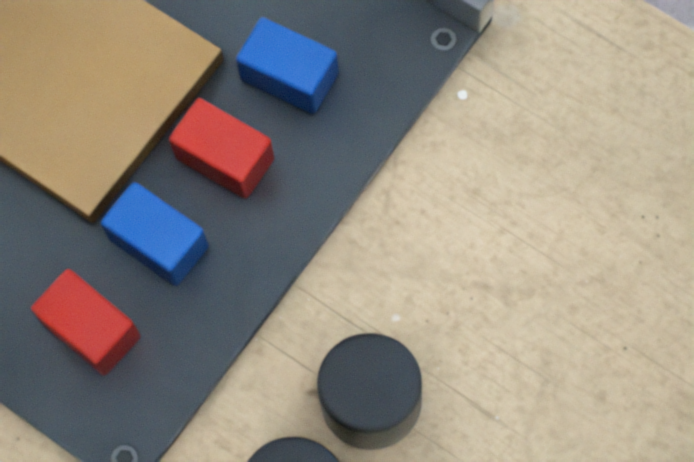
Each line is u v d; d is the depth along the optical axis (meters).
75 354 0.760
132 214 0.753
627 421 0.746
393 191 0.785
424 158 0.789
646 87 0.796
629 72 0.799
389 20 0.806
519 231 0.776
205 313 0.763
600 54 0.802
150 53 0.792
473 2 0.781
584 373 0.753
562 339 0.759
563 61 0.802
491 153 0.789
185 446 0.750
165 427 0.747
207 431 0.752
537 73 0.801
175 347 0.759
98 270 0.772
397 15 0.807
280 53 0.775
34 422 0.750
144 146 0.778
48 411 0.752
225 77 0.800
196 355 0.757
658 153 0.785
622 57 0.801
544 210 0.779
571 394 0.751
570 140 0.789
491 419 0.749
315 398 0.755
